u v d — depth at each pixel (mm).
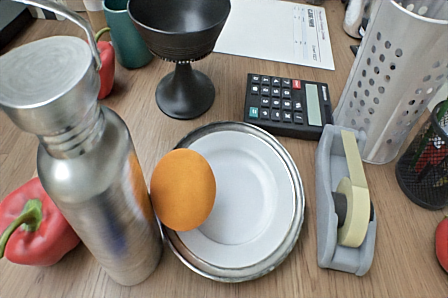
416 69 289
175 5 418
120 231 217
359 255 299
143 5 384
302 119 410
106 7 445
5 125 1396
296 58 527
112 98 449
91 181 172
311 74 505
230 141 381
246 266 286
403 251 325
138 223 233
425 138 340
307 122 412
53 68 145
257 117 413
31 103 130
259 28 580
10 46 1768
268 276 305
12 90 134
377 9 306
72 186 168
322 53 540
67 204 175
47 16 1973
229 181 362
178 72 420
